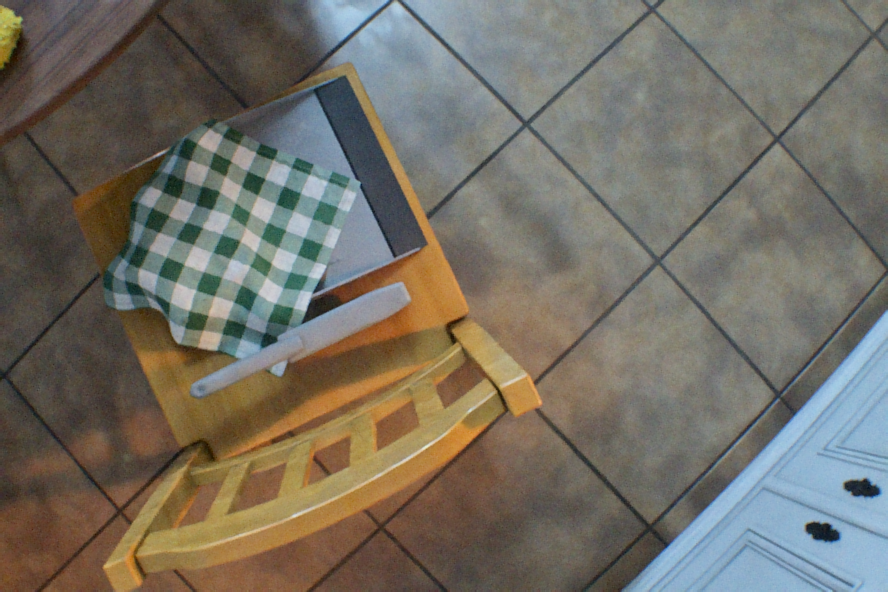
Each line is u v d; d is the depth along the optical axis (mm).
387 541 1619
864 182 1653
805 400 1630
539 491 1623
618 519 1620
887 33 1670
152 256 1132
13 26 878
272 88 1661
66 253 1646
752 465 1533
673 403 1631
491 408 781
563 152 1655
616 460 1626
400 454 785
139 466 1625
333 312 1130
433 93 1661
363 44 1666
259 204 1186
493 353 900
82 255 1646
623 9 1670
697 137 1657
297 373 1186
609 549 1617
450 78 1662
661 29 1668
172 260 1132
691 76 1663
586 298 1641
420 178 1653
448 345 1187
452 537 1619
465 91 1661
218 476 1055
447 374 1061
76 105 1661
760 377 1635
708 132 1657
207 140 1159
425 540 1618
